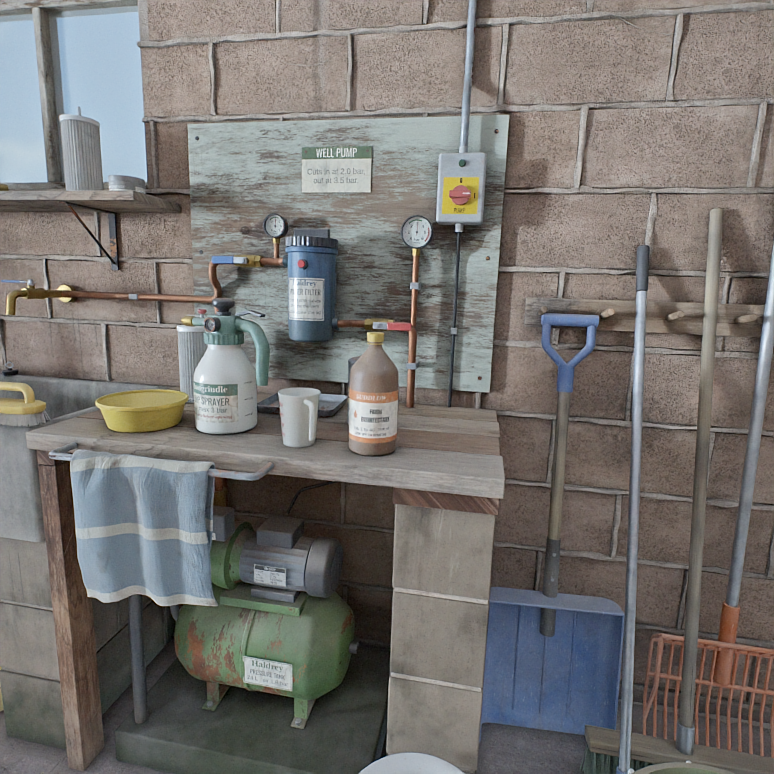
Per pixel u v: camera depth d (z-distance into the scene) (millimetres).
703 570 1391
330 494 1570
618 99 1233
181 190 1479
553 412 1396
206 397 1066
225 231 1461
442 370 1412
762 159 1199
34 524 1136
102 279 1590
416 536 976
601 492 1400
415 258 1323
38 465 1092
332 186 1378
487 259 1335
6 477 1127
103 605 1365
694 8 1167
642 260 1250
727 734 1327
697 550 1199
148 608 1561
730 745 1321
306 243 1268
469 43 1252
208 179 1444
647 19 1192
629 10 1197
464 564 967
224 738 1233
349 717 1306
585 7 1213
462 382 1407
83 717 1216
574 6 1217
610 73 1226
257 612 1277
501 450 1442
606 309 1299
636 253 1287
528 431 1418
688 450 1346
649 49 1202
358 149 1347
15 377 1662
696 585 1197
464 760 1045
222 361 1069
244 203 1436
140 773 1230
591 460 1400
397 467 923
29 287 1471
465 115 1249
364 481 933
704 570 1390
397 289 1396
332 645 1242
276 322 1481
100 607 1354
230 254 1471
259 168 1410
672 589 1419
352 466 932
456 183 1260
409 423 1233
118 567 971
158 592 958
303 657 1211
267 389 1547
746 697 1436
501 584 1514
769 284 1209
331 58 1344
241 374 1080
